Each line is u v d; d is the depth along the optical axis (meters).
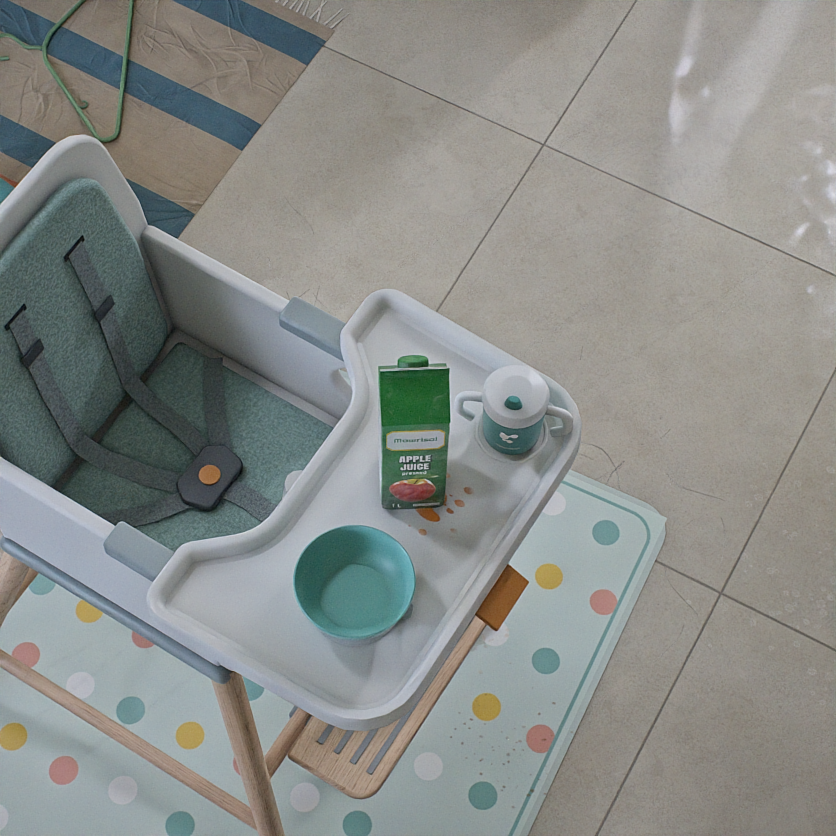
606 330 2.982
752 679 2.705
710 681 2.704
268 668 1.883
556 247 3.057
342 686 1.891
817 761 2.648
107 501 2.192
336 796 2.618
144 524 2.175
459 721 2.671
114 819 2.601
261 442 2.230
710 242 3.063
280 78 3.212
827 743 2.660
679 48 3.254
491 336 2.976
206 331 2.284
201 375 2.273
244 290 2.143
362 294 3.012
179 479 2.191
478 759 2.644
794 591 2.771
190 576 1.947
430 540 1.968
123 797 2.616
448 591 1.941
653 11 3.292
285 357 2.215
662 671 2.711
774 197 3.106
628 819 2.607
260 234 3.066
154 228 2.182
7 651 2.717
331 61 3.236
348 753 2.313
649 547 2.801
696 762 2.646
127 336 2.207
